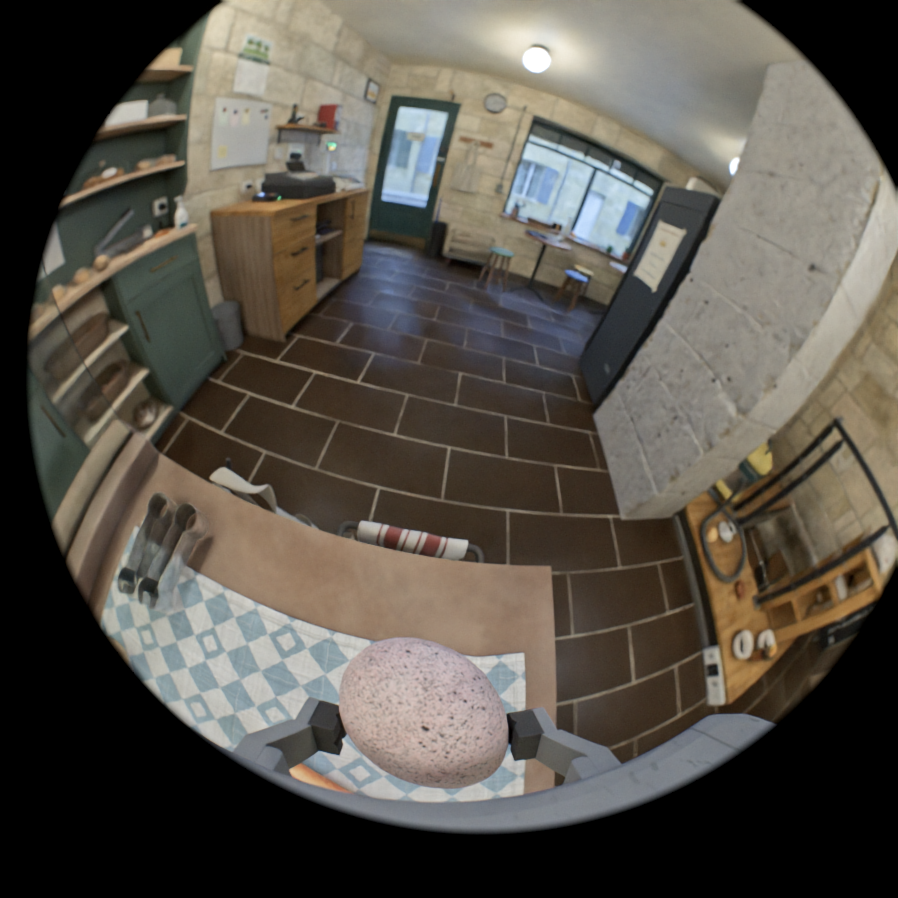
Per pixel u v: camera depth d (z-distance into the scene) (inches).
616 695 21.72
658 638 29.87
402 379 65.32
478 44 52.26
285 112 42.90
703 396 38.34
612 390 68.15
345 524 13.08
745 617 26.93
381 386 61.73
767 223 24.81
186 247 29.32
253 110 32.07
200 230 36.95
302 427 47.31
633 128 88.12
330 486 40.96
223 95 21.54
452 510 44.62
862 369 36.79
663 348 51.14
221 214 38.38
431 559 8.89
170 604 3.24
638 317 62.19
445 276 121.01
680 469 39.70
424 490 46.09
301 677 4.04
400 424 55.44
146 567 3.38
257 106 32.32
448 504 45.29
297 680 3.90
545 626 7.60
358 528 13.06
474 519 44.34
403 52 61.88
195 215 33.54
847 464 37.99
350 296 87.95
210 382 45.44
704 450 35.69
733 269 33.32
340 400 55.21
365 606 6.84
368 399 57.78
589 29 30.24
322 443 46.44
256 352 56.95
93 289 13.45
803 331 20.32
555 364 88.88
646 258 60.85
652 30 21.09
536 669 6.19
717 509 47.63
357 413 54.16
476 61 67.00
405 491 44.89
